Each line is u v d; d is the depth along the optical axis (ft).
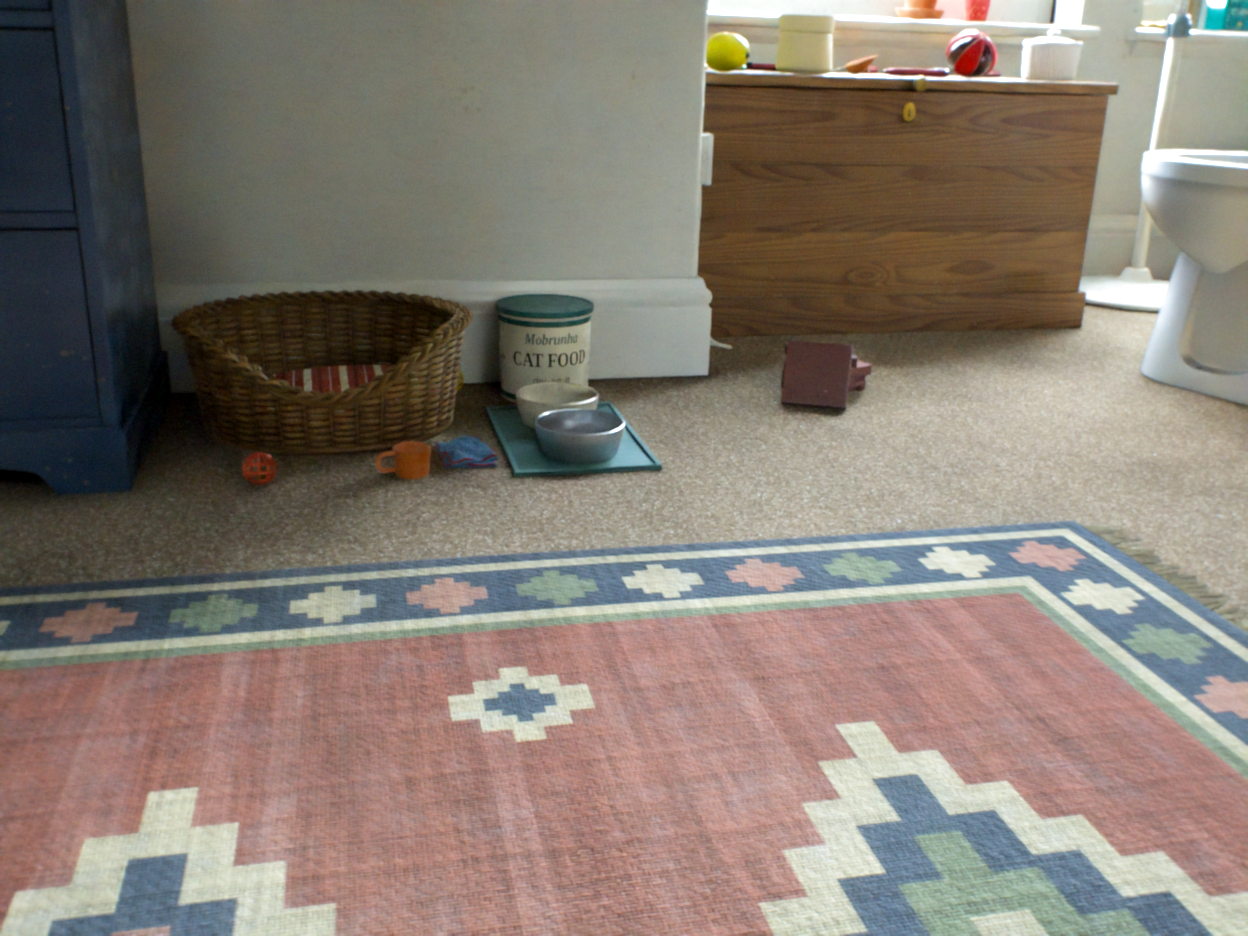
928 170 7.823
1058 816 2.915
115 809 2.826
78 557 4.227
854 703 3.395
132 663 3.489
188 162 5.932
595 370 6.713
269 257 6.170
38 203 4.463
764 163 7.549
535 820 2.836
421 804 2.882
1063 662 3.668
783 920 2.535
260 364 6.056
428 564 4.214
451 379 5.671
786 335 7.935
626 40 6.238
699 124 6.474
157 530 4.480
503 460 5.358
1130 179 10.128
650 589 4.072
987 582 4.214
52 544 4.328
